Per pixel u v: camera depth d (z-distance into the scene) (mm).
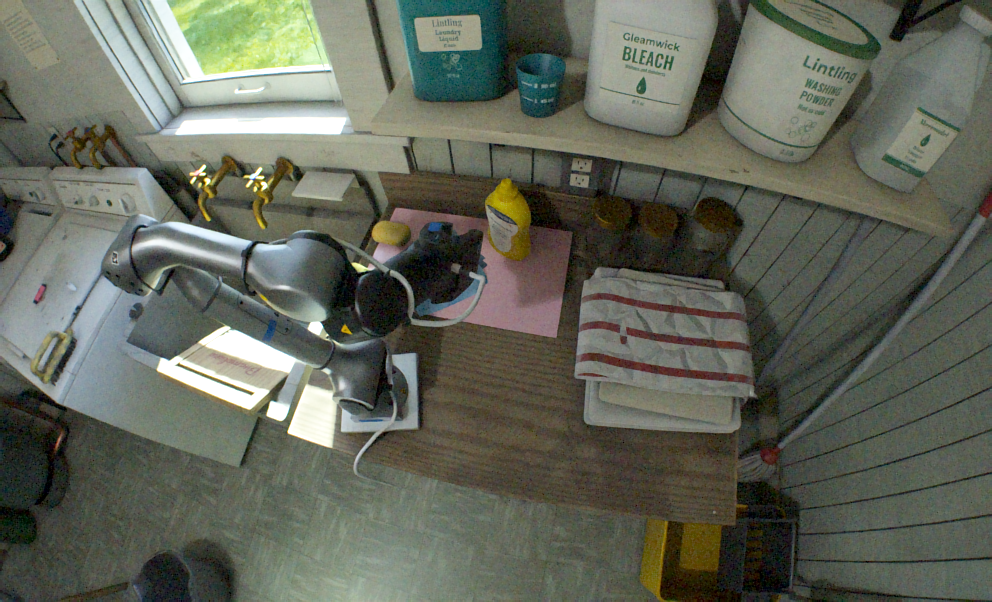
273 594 1165
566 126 468
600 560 1251
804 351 1148
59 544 1127
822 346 1098
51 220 1018
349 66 632
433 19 402
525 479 612
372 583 1215
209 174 979
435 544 1298
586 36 537
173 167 1010
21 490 1015
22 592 950
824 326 1007
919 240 650
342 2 528
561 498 594
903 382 765
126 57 686
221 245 325
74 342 739
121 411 860
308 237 351
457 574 1240
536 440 646
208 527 1282
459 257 535
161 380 1012
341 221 988
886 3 348
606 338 642
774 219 740
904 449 705
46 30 579
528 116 480
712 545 1205
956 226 581
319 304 339
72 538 1157
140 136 863
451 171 843
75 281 828
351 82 662
